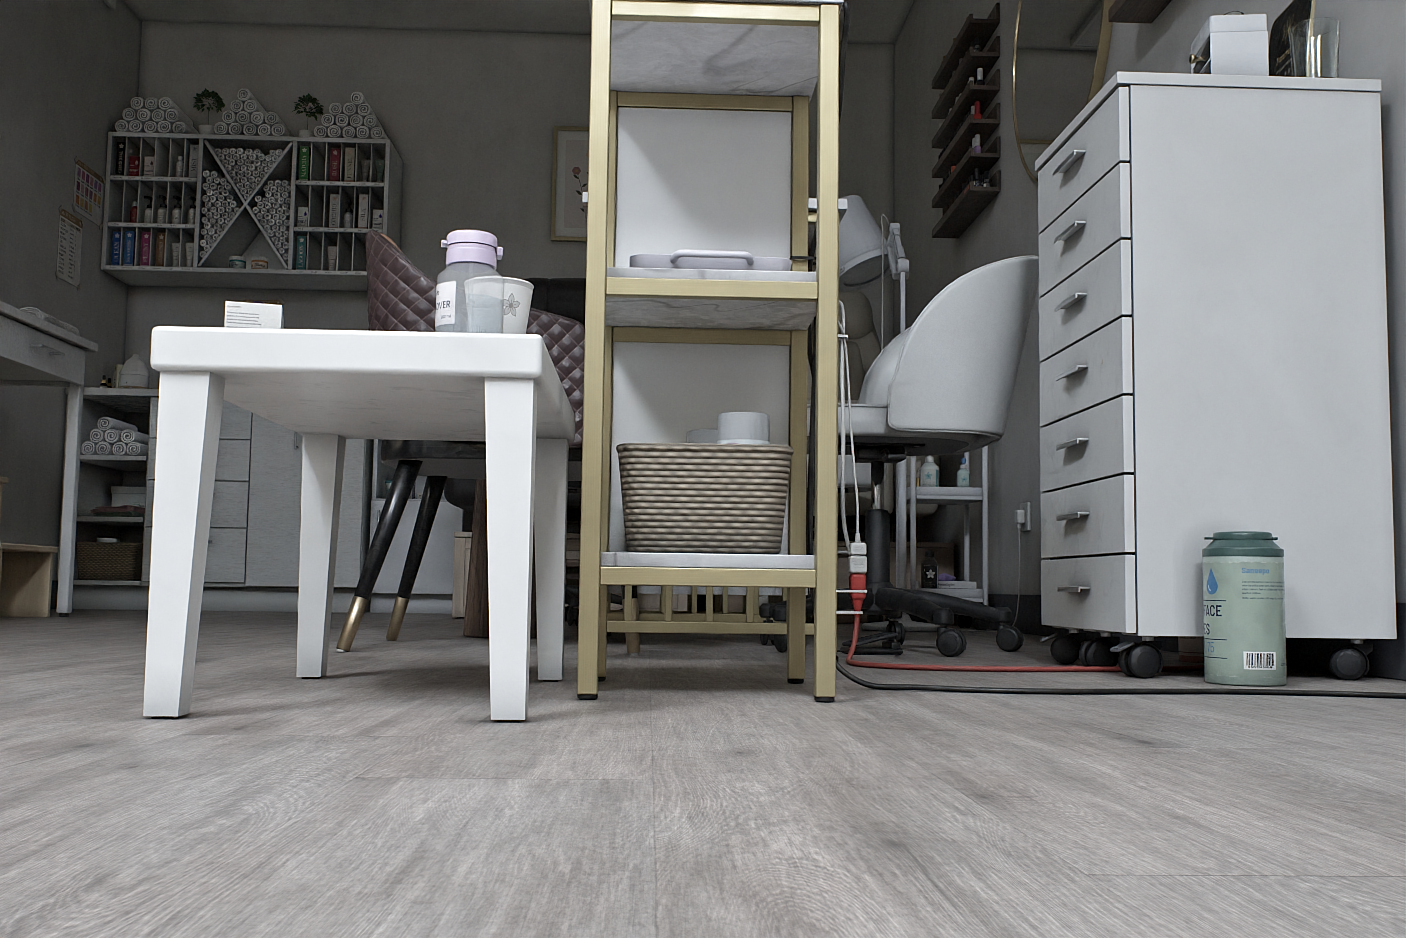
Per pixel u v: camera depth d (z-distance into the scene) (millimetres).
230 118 5729
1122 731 1164
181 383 1175
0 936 447
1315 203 1953
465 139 6072
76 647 2342
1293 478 1917
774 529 1480
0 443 4804
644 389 1722
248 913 483
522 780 822
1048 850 622
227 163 5723
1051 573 2241
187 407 1174
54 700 1317
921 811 727
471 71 6100
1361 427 1927
